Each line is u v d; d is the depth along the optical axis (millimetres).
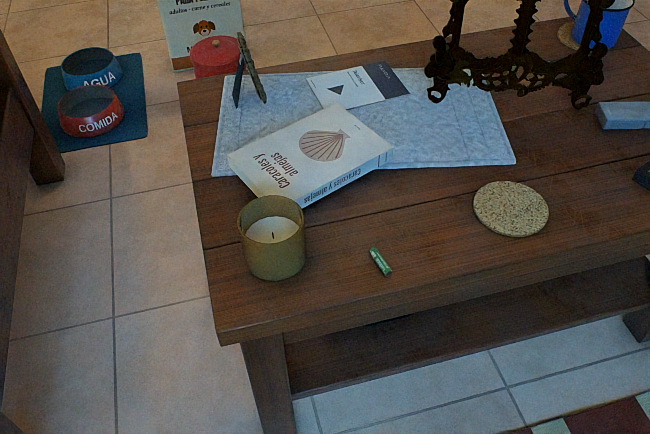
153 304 1204
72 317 1188
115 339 1151
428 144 867
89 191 1434
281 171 799
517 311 1018
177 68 1758
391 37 1875
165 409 1051
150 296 1218
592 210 776
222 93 966
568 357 1099
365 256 733
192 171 847
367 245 745
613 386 1057
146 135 1568
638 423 1002
